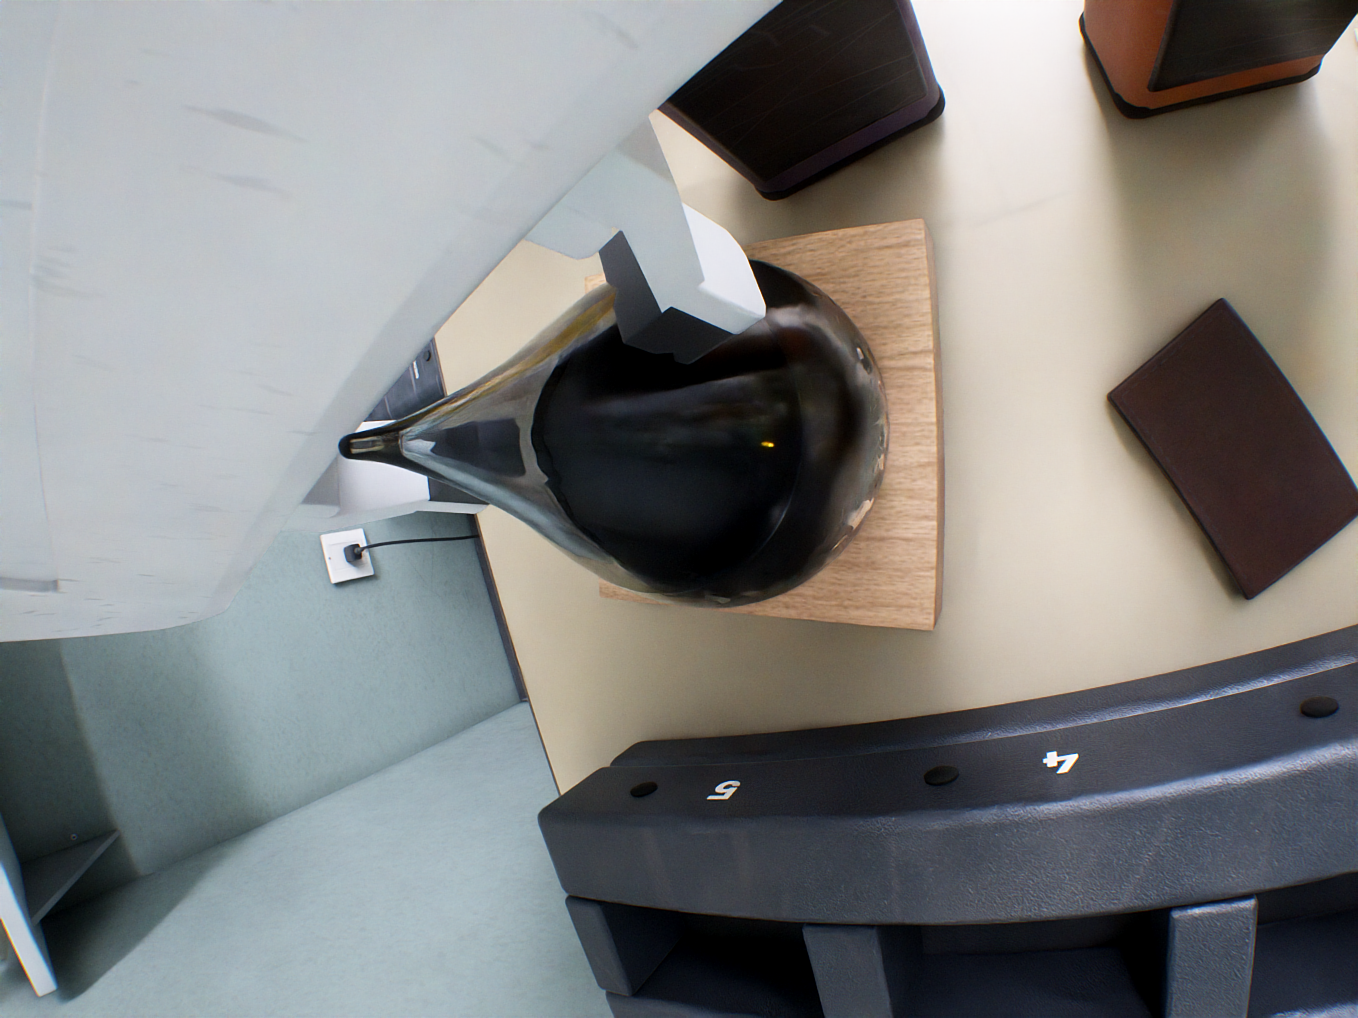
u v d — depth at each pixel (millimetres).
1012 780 112
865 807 124
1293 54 79
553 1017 308
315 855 628
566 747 239
